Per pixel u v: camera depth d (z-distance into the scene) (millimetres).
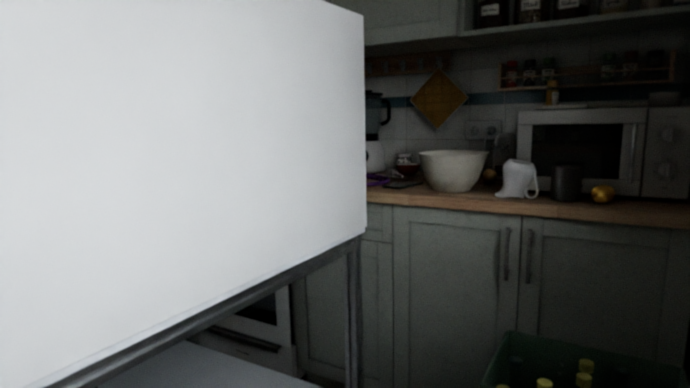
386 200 1573
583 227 1288
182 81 802
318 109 1174
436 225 1528
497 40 1750
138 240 750
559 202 1330
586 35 1685
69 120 641
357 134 1361
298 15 1073
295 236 1127
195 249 856
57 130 629
